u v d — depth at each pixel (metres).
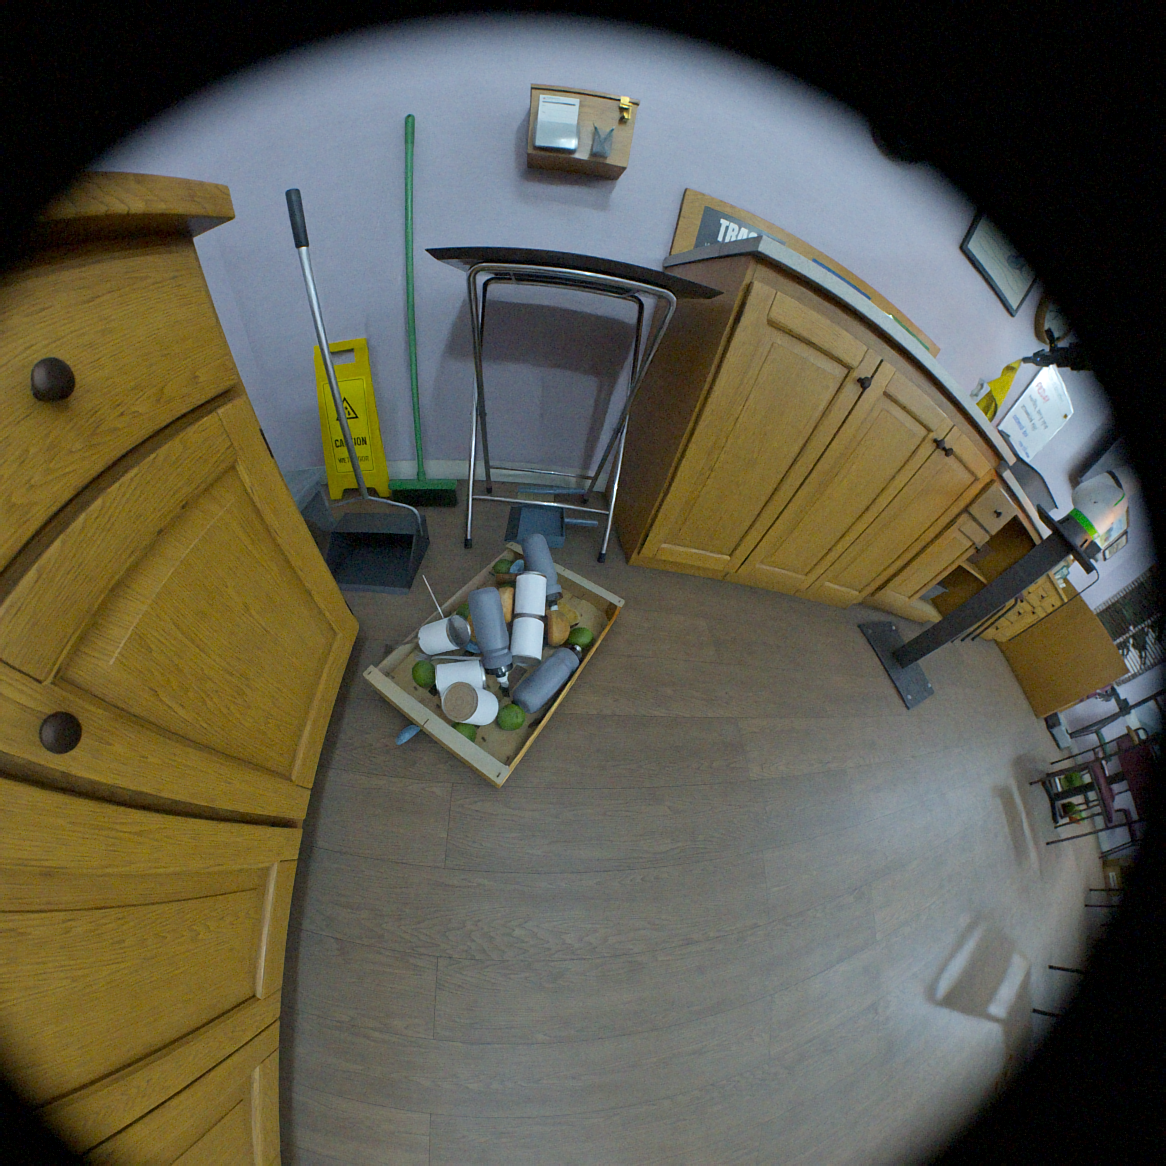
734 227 0.336
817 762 0.676
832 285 0.213
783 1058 0.290
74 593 0.117
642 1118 0.263
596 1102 0.293
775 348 0.368
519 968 0.449
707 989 0.410
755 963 0.428
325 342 0.417
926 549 0.653
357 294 0.596
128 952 0.117
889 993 0.305
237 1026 0.196
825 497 0.632
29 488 0.067
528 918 0.501
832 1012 0.325
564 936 0.483
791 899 0.495
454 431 1.072
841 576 0.873
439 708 0.710
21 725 0.079
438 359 0.822
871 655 0.918
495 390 0.927
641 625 0.882
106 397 0.096
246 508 0.299
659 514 0.802
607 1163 0.205
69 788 0.116
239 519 0.287
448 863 0.547
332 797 0.592
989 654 1.128
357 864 0.528
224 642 0.292
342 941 0.445
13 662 0.075
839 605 1.041
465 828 0.585
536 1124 0.268
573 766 0.664
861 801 0.609
